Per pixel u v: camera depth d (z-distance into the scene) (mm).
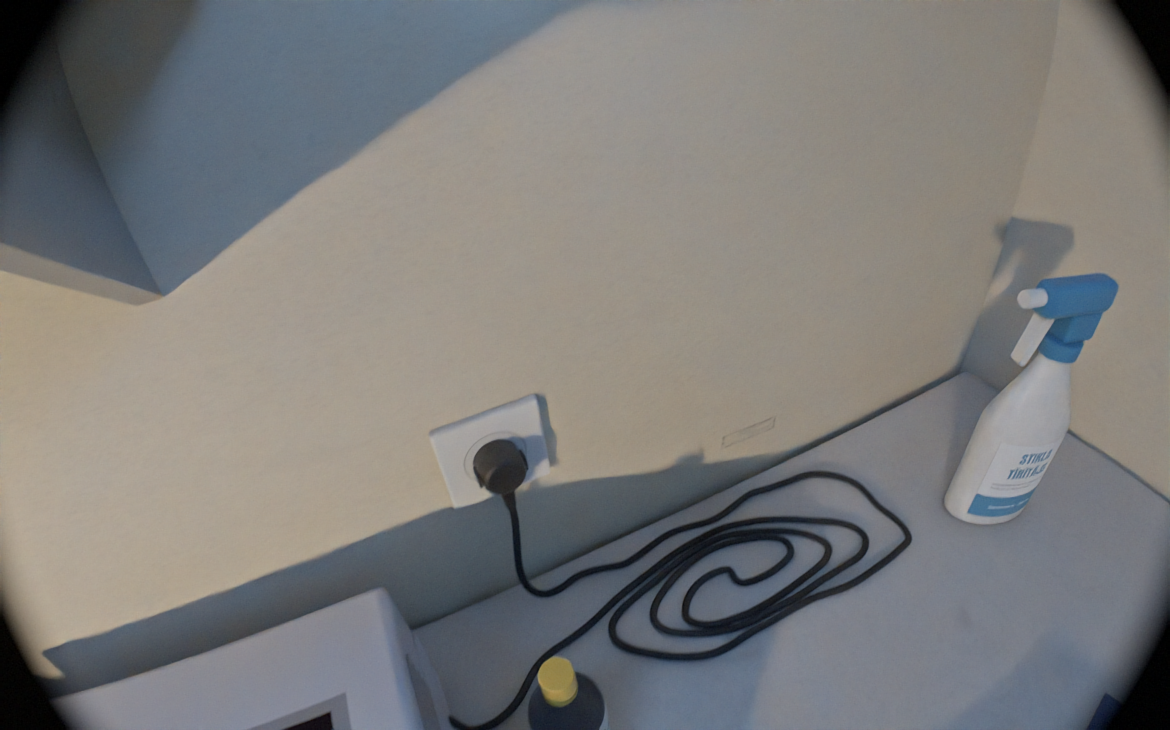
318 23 248
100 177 231
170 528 345
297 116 265
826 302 521
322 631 327
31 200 165
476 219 334
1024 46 467
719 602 480
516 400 416
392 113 284
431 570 474
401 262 328
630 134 349
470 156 314
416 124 292
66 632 344
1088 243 525
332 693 295
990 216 577
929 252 557
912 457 592
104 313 267
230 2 227
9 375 255
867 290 541
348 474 387
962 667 404
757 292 473
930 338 646
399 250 323
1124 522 483
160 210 257
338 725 279
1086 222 520
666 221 395
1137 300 492
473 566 494
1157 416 498
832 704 398
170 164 250
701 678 427
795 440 623
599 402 458
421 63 278
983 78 463
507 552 505
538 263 368
